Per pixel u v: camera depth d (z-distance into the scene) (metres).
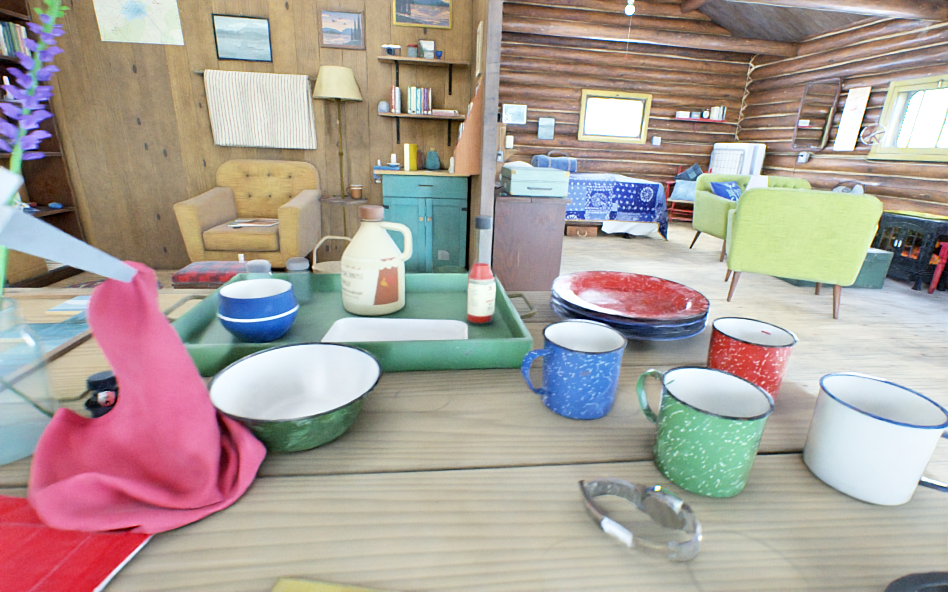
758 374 0.504
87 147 3.151
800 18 5.344
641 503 0.350
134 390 0.414
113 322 0.359
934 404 0.388
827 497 0.389
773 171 6.150
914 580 0.292
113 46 2.984
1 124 0.380
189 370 0.361
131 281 0.347
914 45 4.358
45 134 0.407
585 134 6.601
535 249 2.730
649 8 6.153
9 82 2.933
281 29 3.071
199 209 2.717
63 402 0.468
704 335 0.729
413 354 0.562
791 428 0.487
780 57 6.034
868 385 0.431
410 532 0.334
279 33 3.077
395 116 3.204
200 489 0.337
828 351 2.582
